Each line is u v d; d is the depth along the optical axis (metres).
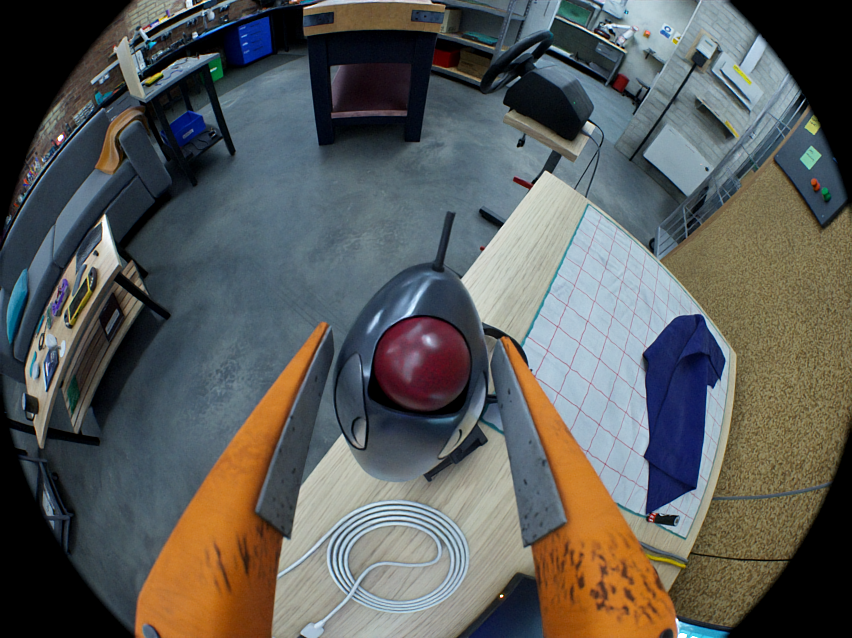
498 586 0.187
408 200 1.320
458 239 1.267
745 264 0.422
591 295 0.322
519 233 0.341
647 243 1.522
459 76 1.915
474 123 1.699
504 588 0.183
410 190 1.348
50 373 0.306
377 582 0.179
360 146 1.449
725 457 0.277
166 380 0.839
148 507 0.591
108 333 0.683
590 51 3.073
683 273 0.753
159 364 0.854
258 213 1.193
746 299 0.391
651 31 1.880
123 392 0.755
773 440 0.176
